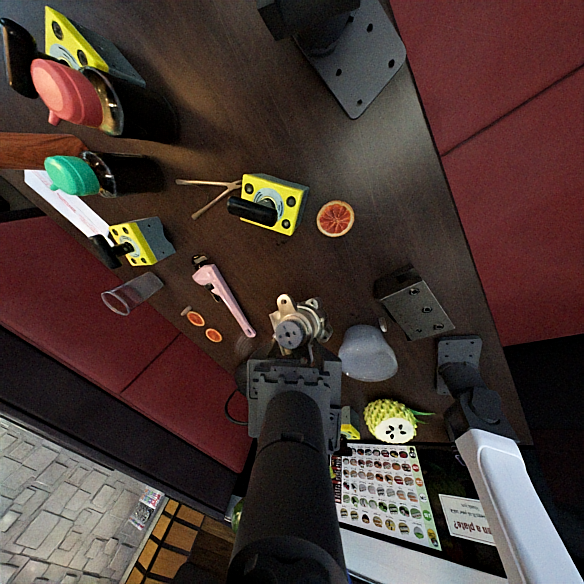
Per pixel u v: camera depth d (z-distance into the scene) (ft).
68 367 2.136
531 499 0.770
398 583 1.505
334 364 0.659
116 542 5.585
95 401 2.188
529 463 1.591
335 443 0.668
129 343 2.554
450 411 1.132
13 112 1.176
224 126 0.923
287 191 0.797
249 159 0.974
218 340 1.990
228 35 0.749
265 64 0.767
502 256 1.676
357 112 0.749
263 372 0.619
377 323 1.339
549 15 1.012
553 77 1.117
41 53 0.681
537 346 2.123
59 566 4.818
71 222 1.595
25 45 0.622
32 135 1.001
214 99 0.874
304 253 1.187
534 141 1.266
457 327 1.192
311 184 0.963
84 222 1.525
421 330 1.035
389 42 0.635
